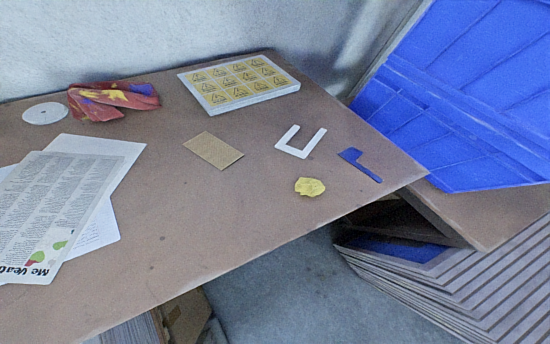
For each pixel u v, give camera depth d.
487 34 0.218
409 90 0.322
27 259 0.213
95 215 0.241
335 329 0.736
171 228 0.238
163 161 0.289
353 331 0.735
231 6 0.358
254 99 0.353
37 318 0.188
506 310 0.323
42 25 0.279
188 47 0.398
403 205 0.841
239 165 0.290
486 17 0.212
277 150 0.307
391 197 0.615
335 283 0.817
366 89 0.401
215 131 0.324
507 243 0.383
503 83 0.230
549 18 0.180
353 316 0.759
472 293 0.334
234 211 0.252
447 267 0.355
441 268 0.354
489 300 0.331
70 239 0.225
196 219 0.245
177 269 0.214
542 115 0.218
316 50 0.563
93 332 0.184
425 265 0.376
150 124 0.327
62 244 0.222
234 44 0.435
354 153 0.305
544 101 0.211
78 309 0.193
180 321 0.563
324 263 0.856
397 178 0.287
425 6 0.552
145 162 0.287
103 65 0.365
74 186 0.261
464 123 0.283
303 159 0.299
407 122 0.365
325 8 0.443
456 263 0.359
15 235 0.226
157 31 0.347
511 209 0.377
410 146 0.391
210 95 0.344
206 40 0.400
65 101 0.350
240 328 0.729
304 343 0.712
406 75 0.317
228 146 0.303
